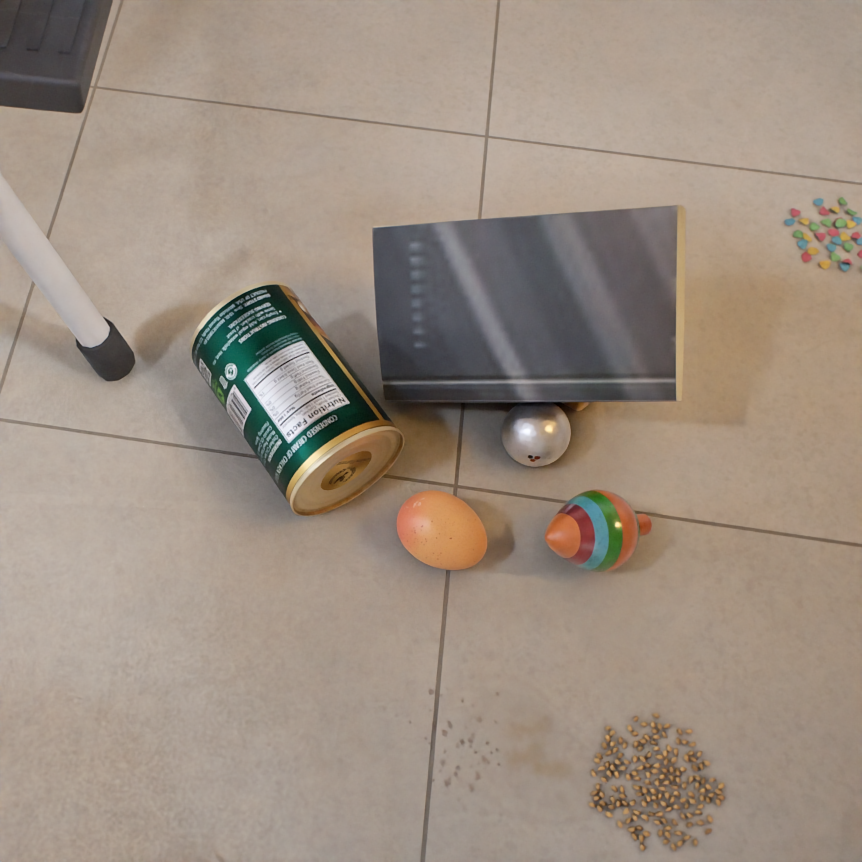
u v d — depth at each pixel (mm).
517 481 698
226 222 791
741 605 662
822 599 664
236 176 811
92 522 682
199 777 612
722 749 622
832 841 600
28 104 548
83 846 595
